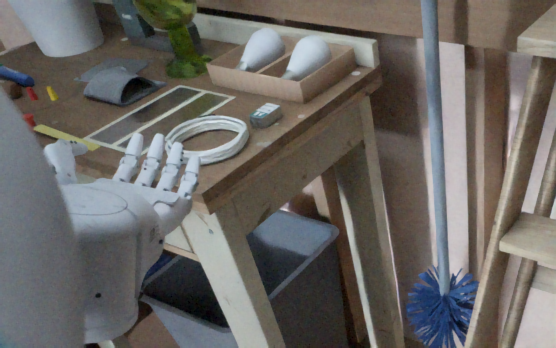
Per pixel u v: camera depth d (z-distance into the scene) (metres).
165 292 1.292
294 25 1.101
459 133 1.161
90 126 0.921
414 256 1.474
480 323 0.936
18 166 0.112
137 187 0.540
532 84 0.759
